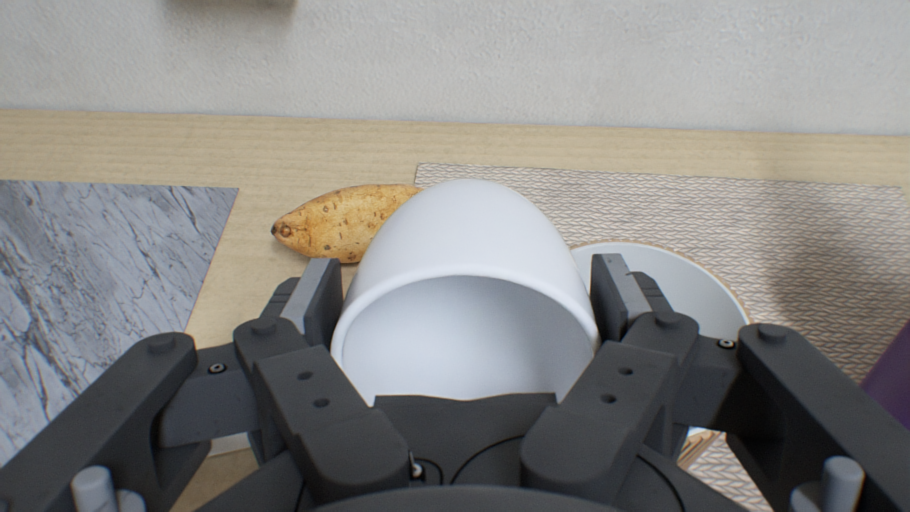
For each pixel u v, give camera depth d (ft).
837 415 0.371
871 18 1.611
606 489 0.301
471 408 0.390
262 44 1.760
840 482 0.329
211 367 0.459
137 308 1.480
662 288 1.117
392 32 1.713
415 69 1.786
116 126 1.887
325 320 0.549
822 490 0.339
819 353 0.431
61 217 1.657
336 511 0.199
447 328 0.701
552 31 1.685
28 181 1.739
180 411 0.454
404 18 1.684
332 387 0.376
